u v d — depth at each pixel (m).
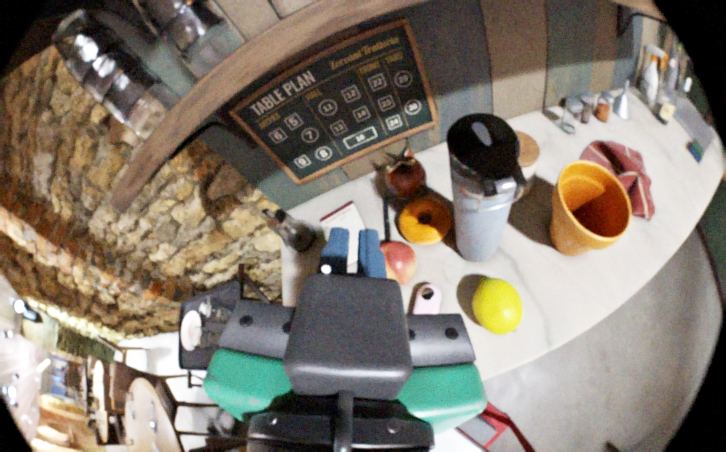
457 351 0.058
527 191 0.362
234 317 0.065
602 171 0.207
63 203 0.397
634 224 0.222
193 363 0.700
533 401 0.700
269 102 0.366
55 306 1.211
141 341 2.424
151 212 0.611
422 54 0.332
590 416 0.463
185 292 1.079
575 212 0.296
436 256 0.411
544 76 0.347
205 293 0.818
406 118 0.443
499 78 0.369
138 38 0.180
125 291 0.829
